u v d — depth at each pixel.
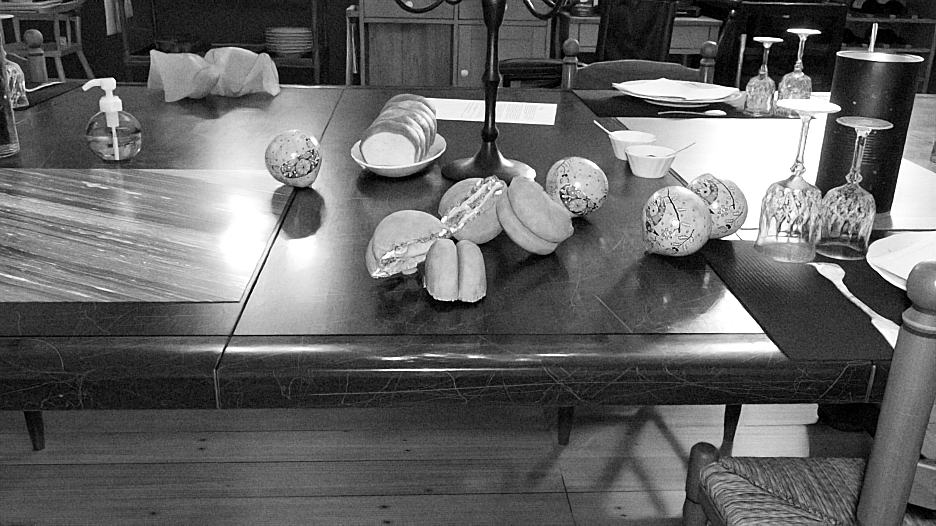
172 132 1.463
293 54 3.804
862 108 1.047
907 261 0.876
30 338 0.721
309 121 1.575
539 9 3.822
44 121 1.522
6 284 0.825
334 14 4.165
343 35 4.204
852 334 0.763
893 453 0.682
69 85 1.858
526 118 1.648
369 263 0.845
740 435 2.002
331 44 4.216
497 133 1.228
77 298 0.799
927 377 0.653
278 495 1.746
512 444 1.943
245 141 1.413
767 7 3.686
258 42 4.192
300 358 0.700
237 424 1.994
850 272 0.908
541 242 0.920
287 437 1.948
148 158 1.294
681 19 3.836
